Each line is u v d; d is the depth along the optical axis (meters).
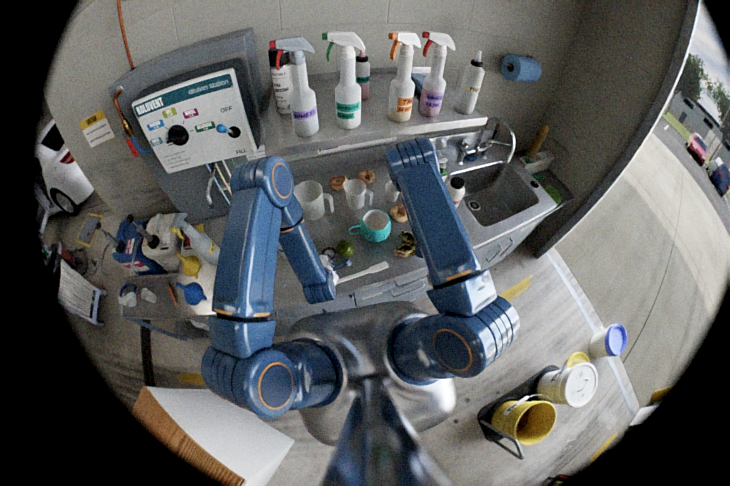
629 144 0.913
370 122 0.659
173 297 0.711
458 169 1.294
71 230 0.994
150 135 0.444
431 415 0.277
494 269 1.763
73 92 0.270
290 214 0.411
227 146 0.602
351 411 0.113
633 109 0.871
